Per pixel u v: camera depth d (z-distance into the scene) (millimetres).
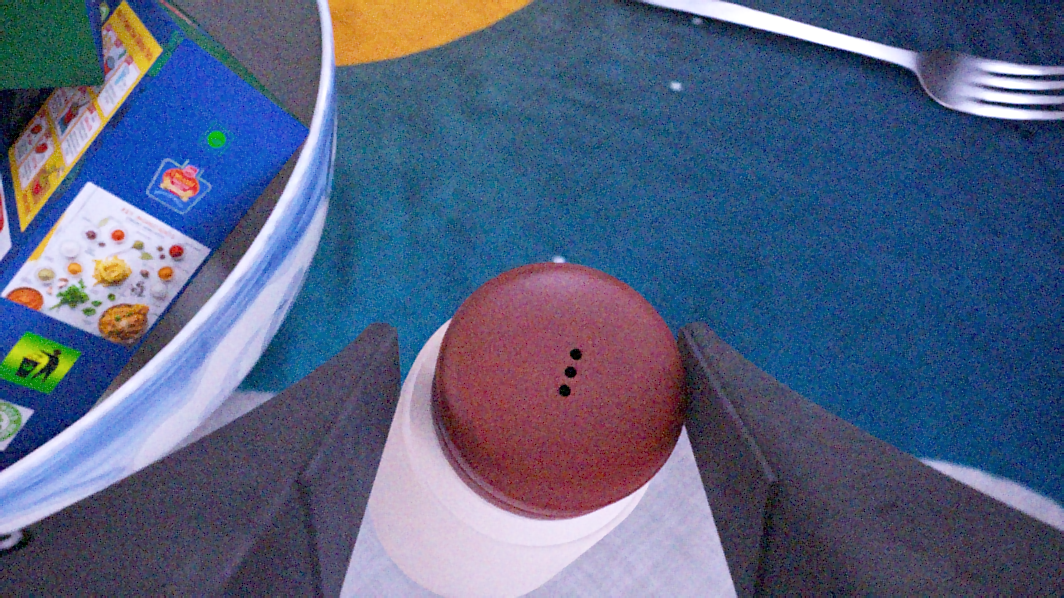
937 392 270
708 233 307
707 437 108
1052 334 278
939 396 269
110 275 190
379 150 338
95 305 191
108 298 192
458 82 354
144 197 185
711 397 105
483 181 326
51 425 200
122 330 198
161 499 75
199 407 207
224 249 296
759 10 364
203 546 67
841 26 356
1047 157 314
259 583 69
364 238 316
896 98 334
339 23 377
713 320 288
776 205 311
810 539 71
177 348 174
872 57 339
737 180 318
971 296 287
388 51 366
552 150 332
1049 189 307
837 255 299
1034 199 305
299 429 90
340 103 352
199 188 191
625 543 252
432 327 294
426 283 304
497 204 320
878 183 313
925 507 72
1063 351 274
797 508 75
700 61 351
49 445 164
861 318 285
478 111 345
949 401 268
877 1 362
